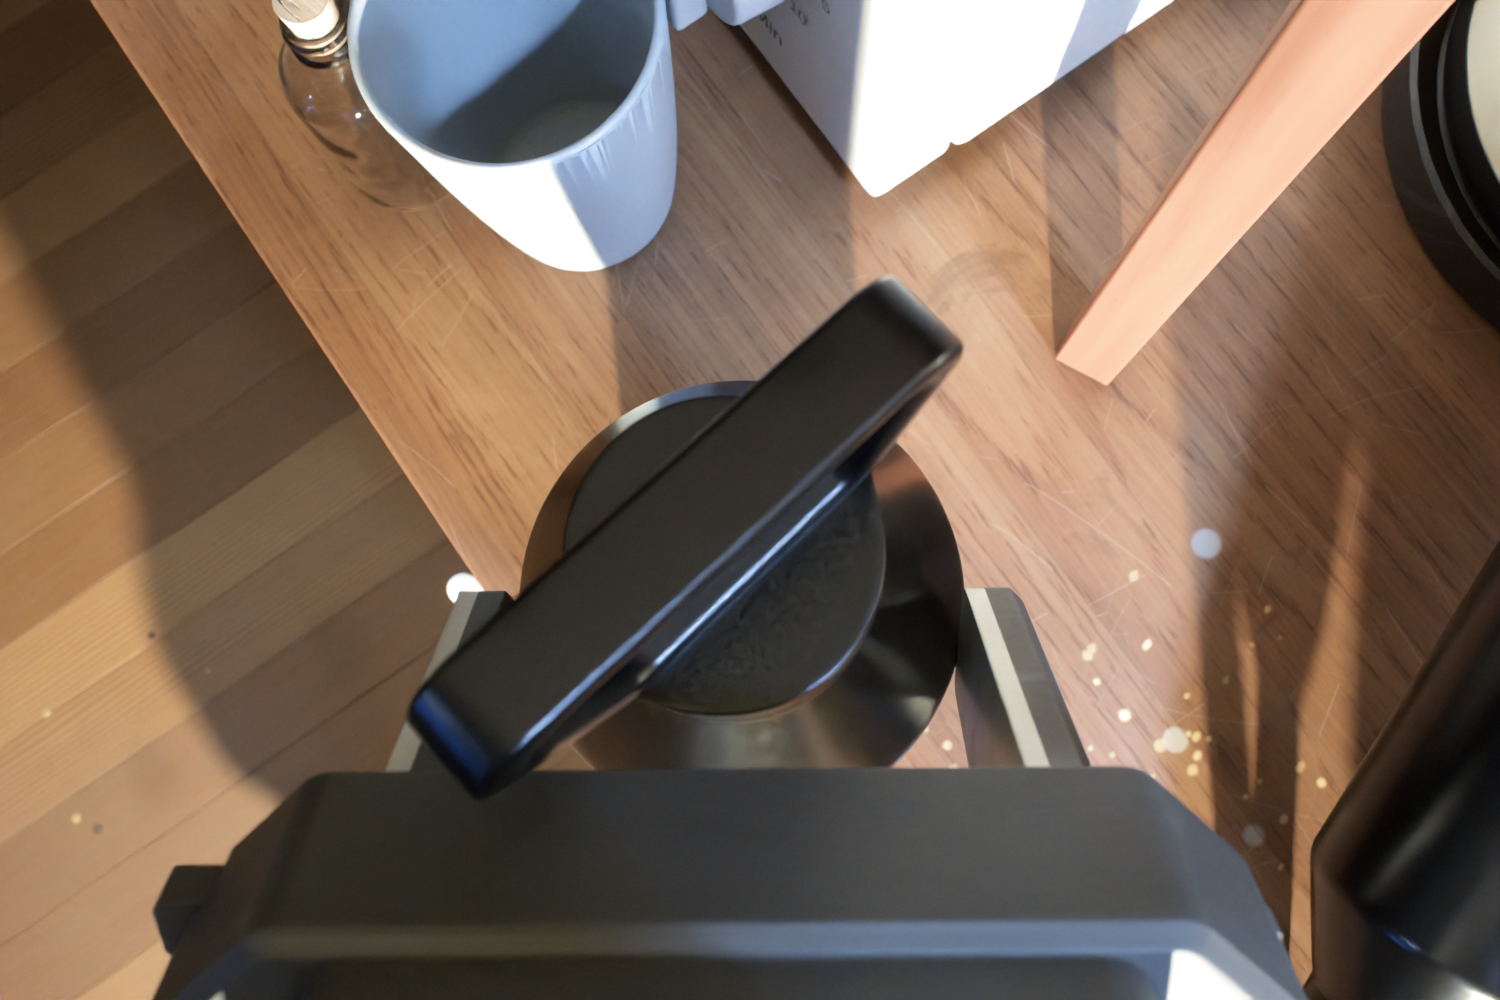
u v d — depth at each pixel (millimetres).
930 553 207
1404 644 408
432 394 432
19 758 1329
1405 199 426
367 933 128
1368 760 340
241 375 1387
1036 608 414
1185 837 142
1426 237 423
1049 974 126
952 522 419
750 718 178
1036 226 435
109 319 1402
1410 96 414
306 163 447
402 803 142
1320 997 341
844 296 433
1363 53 221
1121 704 408
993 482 421
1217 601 412
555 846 137
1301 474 418
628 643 126
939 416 425
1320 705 406
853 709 195
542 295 436
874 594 163
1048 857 135
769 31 407
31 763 1327
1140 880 133
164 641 1343
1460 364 422
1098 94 441
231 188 446
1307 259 430
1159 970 129
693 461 131
